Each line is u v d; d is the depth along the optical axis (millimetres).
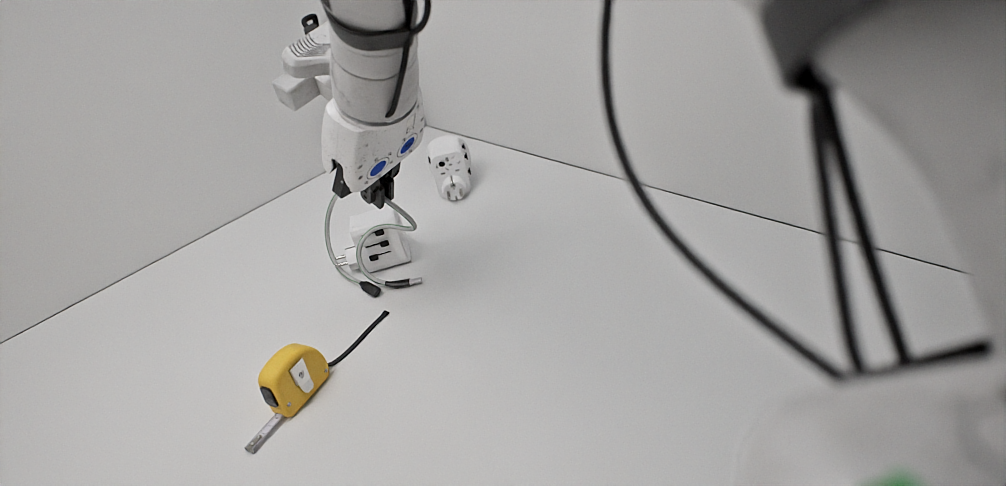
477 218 927
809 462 137
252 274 921
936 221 656
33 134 858
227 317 847
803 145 716
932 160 168
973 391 143
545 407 625
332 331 782
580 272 782
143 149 949
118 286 966
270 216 1053
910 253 692
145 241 987
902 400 145
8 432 746
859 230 229
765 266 727
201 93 979
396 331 759
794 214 767
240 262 954
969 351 199
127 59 903
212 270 951
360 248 822
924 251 680
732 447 551
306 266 911
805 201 749
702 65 754
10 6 805
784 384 593
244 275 923
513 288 782
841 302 207
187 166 996
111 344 848
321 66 601
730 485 523
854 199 227
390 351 733
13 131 843
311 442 646
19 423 755
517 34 940
